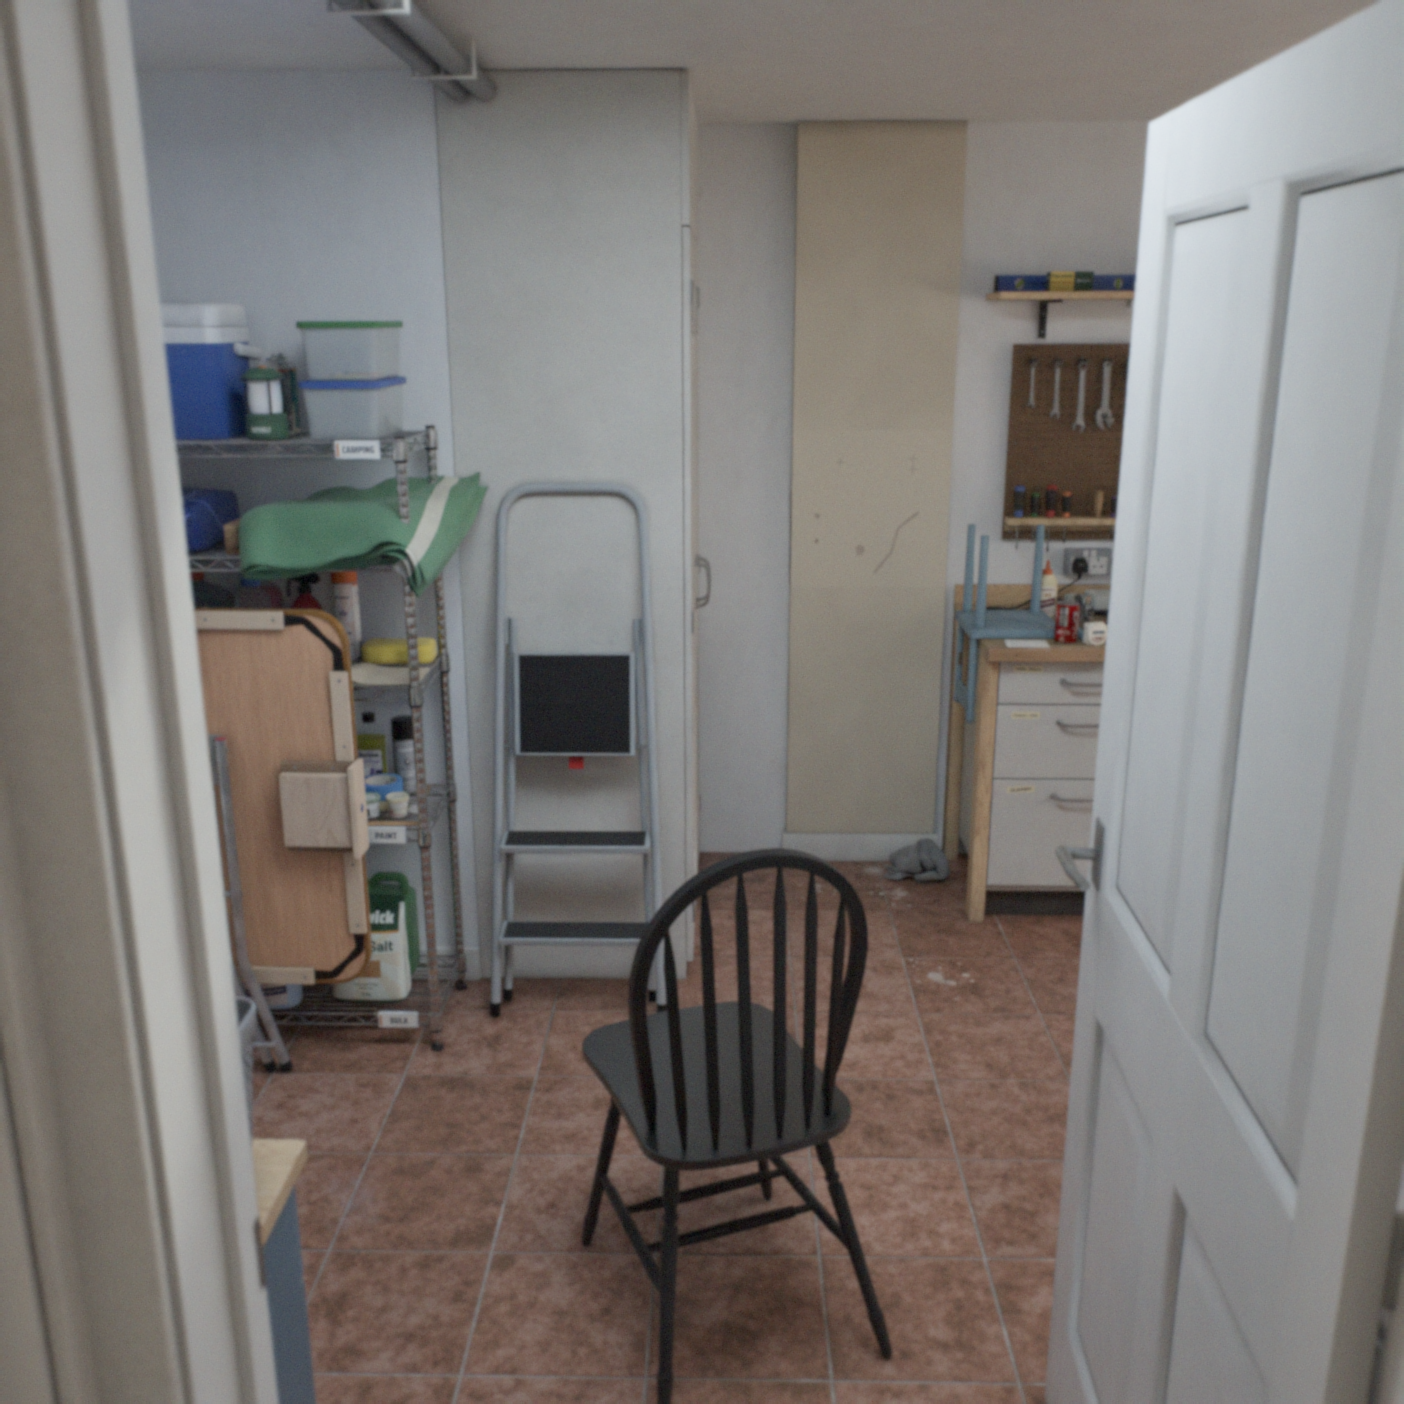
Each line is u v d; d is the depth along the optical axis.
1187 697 1.576
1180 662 1.602
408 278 3.286
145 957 0.908
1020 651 3.844
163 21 2.645
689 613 3.503
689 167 3.212
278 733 3.141
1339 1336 1.141
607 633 3.521
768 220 4.125
